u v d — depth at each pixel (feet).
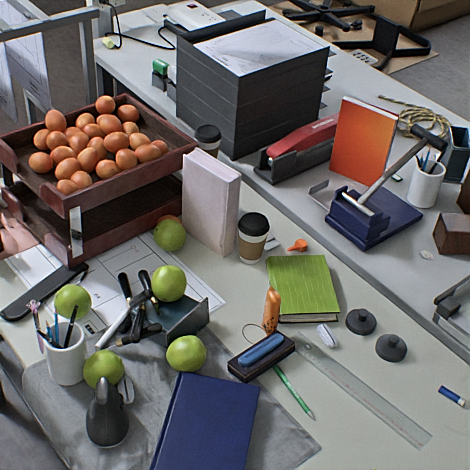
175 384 3.981
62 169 4.586
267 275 4.815
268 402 4.029
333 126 5.776
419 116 6.570
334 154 5.726
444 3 13.487
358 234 5.076
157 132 5.215
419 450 3.850
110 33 7.469
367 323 4.464
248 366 4.094
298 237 5.131
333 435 3.893
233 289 4.696
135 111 5.224
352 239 5.125
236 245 5.027
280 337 4.242
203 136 5.434
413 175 5.444
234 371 4.112
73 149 4.796
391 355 4.285
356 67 7.230
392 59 12.596
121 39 7.123
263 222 4.700
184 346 4.037
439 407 4.074
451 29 13.740
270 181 5.601
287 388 4.114
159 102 6.494
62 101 10.935
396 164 5.083
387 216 5.051
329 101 6.683
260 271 4.840
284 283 4.628
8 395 6.833
